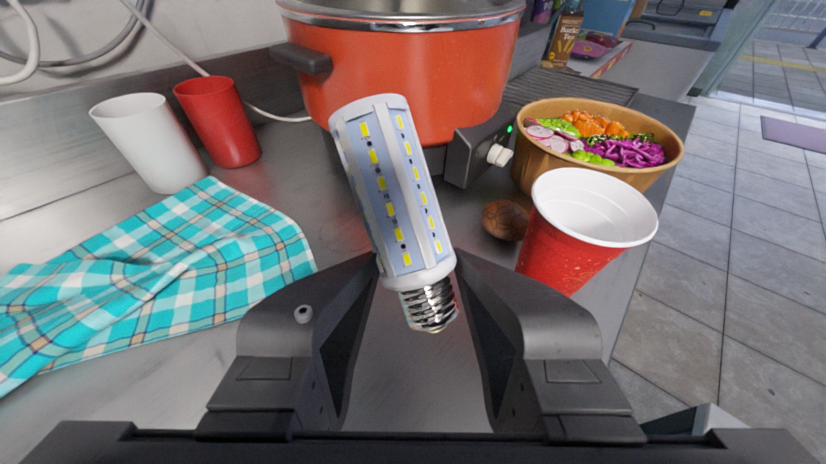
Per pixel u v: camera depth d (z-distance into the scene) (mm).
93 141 349
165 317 244
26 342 208
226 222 324
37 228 316
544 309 74
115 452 54
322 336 75
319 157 426
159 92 374
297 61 252
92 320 223
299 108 533
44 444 55
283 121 506
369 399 205
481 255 300
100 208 341
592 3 1114
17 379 201
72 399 202
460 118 303
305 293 85
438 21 230
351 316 114
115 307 231
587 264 193
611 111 395
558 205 238
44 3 295
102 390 206
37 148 318
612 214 217
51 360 212
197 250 294
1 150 300
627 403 60
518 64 602
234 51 422
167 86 377
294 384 64
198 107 339
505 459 53
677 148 318
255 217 332
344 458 53
